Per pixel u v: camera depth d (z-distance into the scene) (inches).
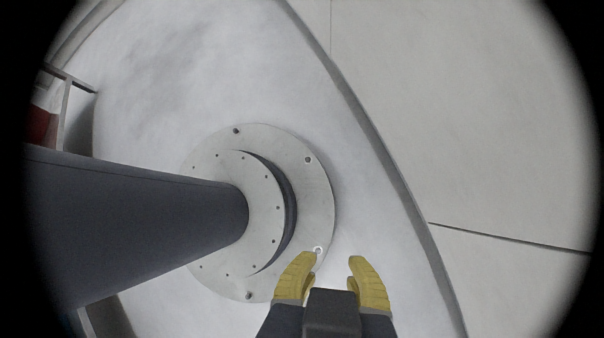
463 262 9.22
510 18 2.59
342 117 20.59
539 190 3.71
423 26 5.29
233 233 12.24
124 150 24.13
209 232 9.24
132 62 27.61
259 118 21.75
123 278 4.43
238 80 23.02
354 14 8.64
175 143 22.80
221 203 10.87
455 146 6.86
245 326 18.31
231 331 18.36
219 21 25.69
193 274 18.03
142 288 20.41
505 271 5.89
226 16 25.70
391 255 17.87
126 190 5.00
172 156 22.56
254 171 14.99
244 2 25.83
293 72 22.21
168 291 19.92
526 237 4.54
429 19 4.87
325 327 2.94
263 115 21.75
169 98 24.24
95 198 3.78
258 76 22.73
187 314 19.20
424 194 11.21
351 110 20.60
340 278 18.11
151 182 6.42
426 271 17.15
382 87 10.28
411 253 17.65
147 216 5.50
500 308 6.52
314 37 22.72
